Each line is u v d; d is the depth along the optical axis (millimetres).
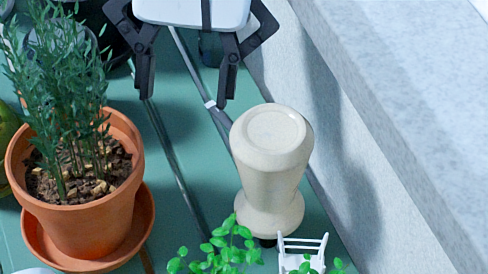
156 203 936
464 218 599
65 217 794
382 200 822
